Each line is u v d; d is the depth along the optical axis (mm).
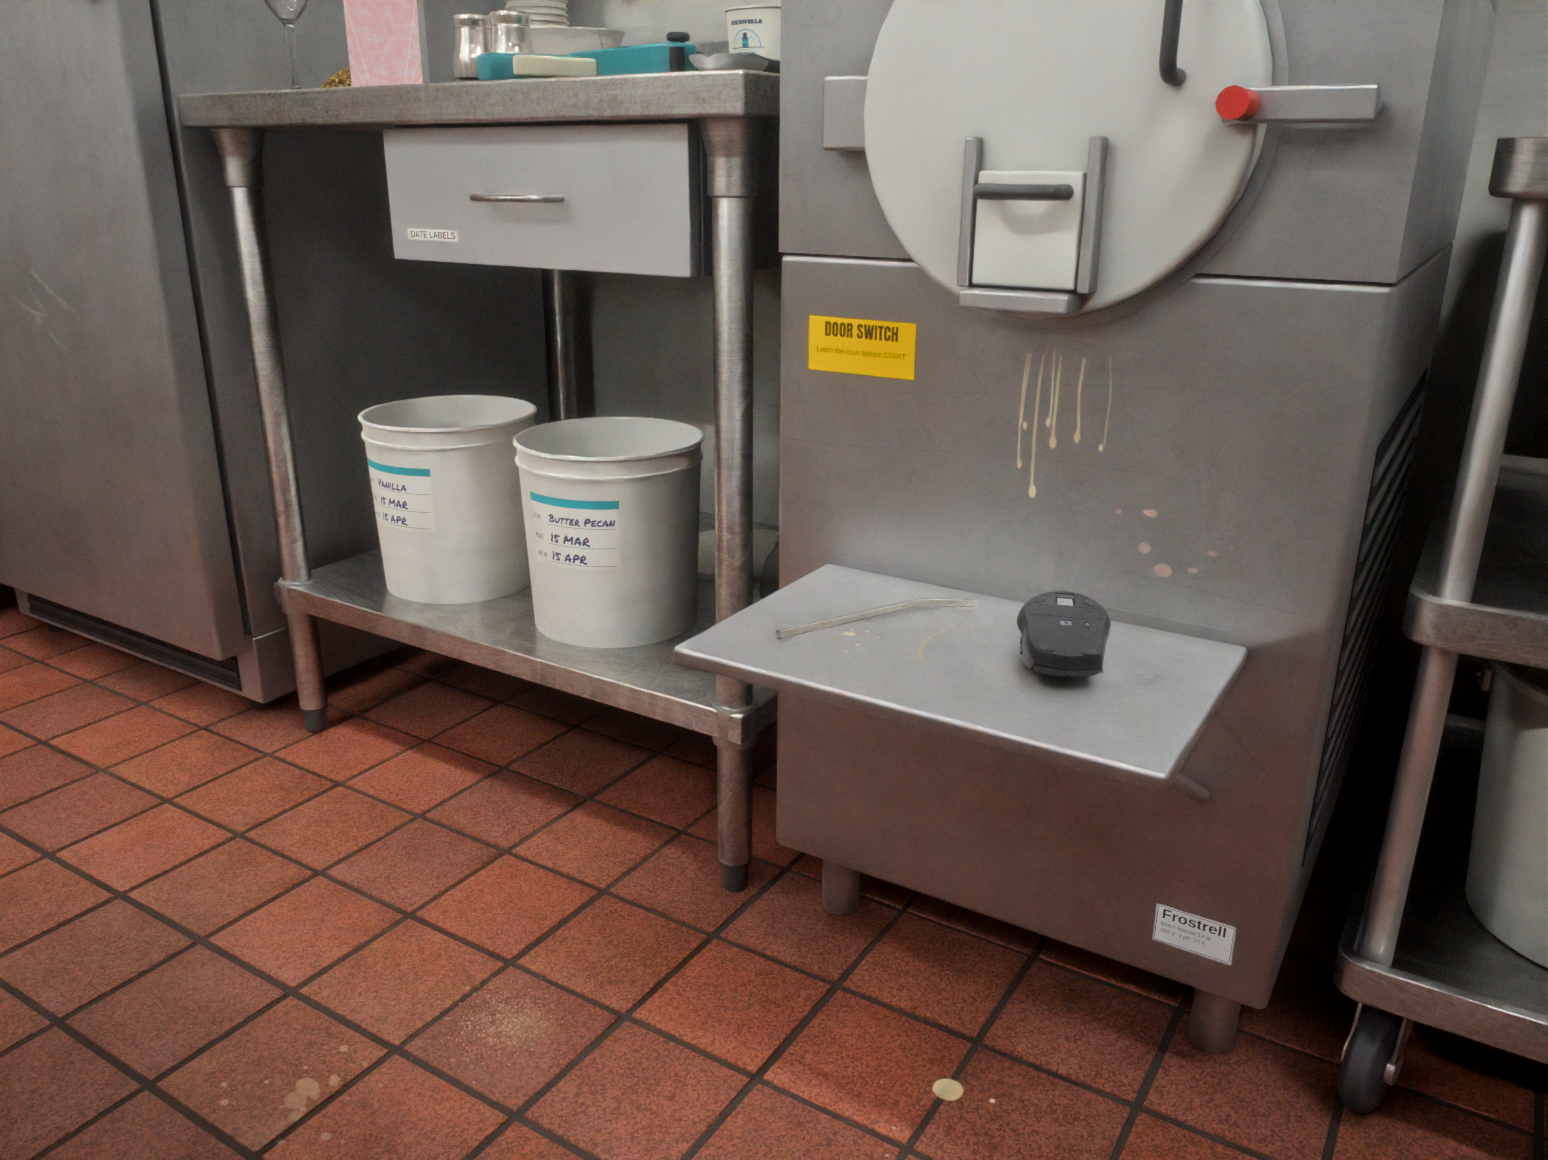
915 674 914
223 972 1256
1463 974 1028
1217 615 977
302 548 1695
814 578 1125
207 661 1859
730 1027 1181
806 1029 1179
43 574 1954
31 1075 1112
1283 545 933
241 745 1753
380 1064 1133
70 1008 1201
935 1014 1200
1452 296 1417
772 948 1301
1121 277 910
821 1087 1105
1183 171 863
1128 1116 1076
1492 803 1065
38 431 1832
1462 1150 1035
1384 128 819
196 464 1646
